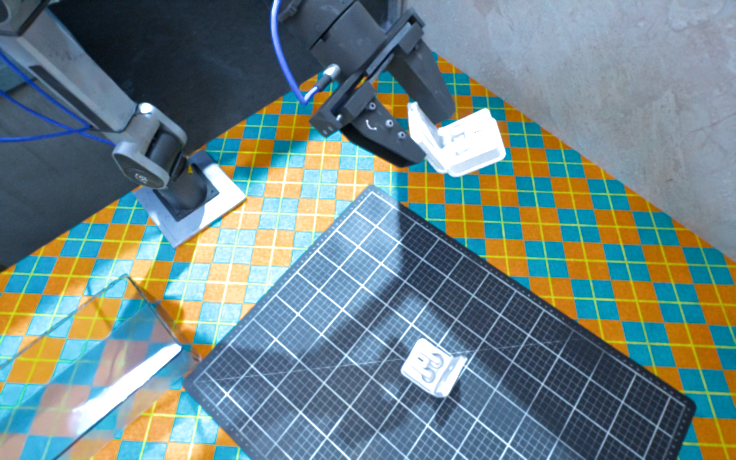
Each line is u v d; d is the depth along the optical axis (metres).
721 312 0.623
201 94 1.993
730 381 0.577
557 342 0.602
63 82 0.453
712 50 0.508
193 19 2.256
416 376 0.564
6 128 1.010
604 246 0.676
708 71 0.525
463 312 0.624
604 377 0.578
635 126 0.647
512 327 0.612
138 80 2.041
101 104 0.495
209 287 0.649
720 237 0.654
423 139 0.359
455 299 0.633
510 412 0.559
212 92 1.998
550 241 0.681
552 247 0.676
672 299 0.633
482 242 0.681
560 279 0.650
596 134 0.711
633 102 0.626
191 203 0.689
